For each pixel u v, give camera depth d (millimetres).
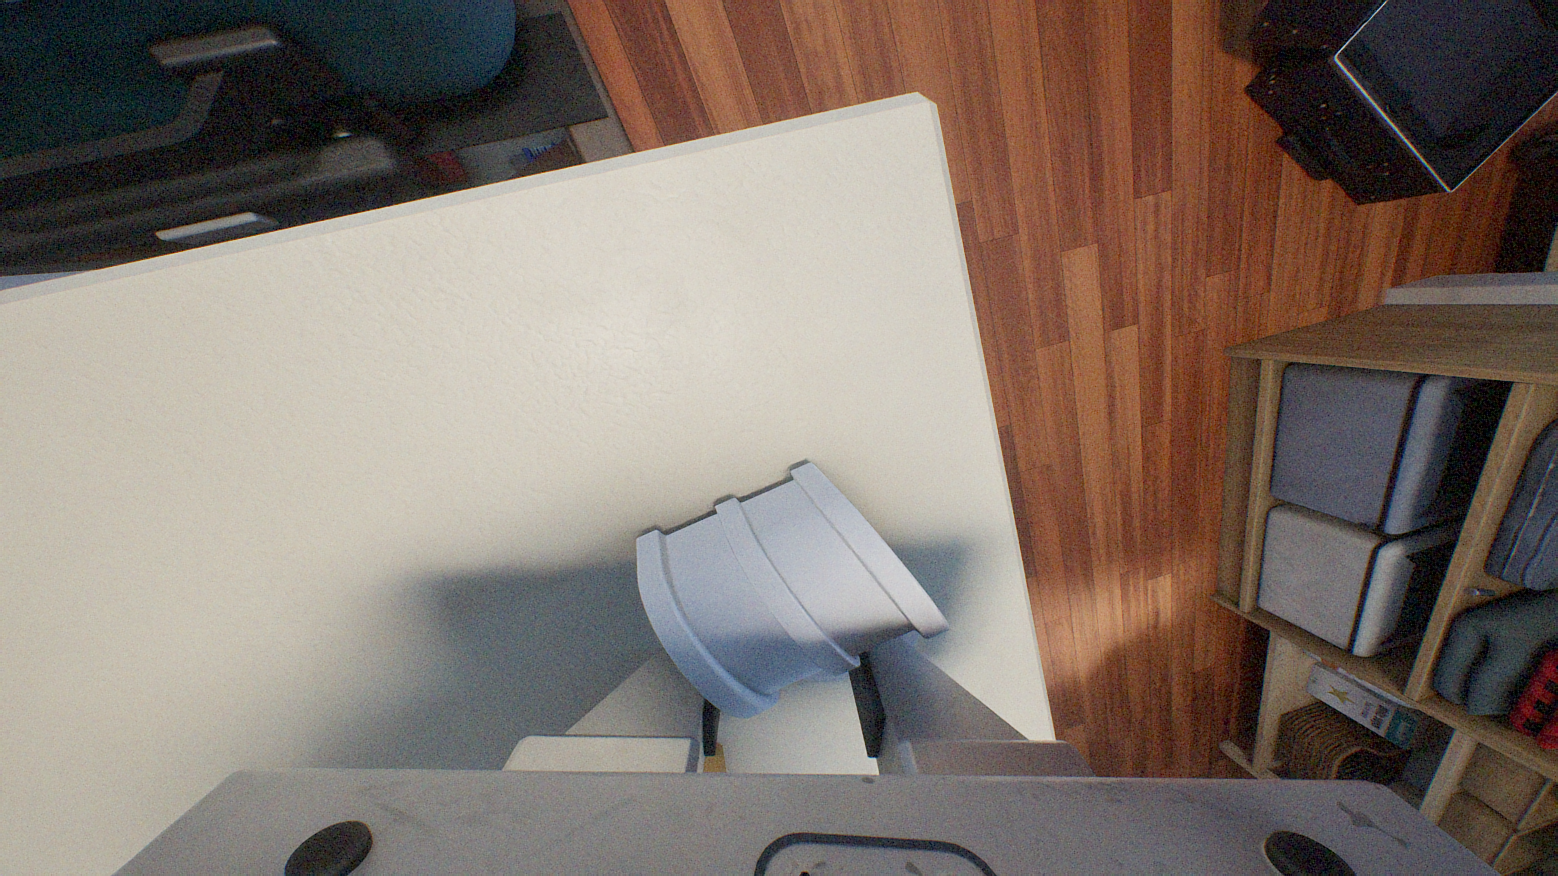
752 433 108
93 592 96
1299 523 1075
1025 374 973
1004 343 937
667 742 78
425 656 116
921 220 96
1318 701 1489
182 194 232
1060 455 1072
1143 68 783
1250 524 1158
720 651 87
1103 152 825
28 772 110
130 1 147
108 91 180
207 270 79
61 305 78
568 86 283
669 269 92
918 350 107
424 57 208
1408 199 968
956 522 129
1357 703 1320
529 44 273
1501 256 1068
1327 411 929
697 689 85
